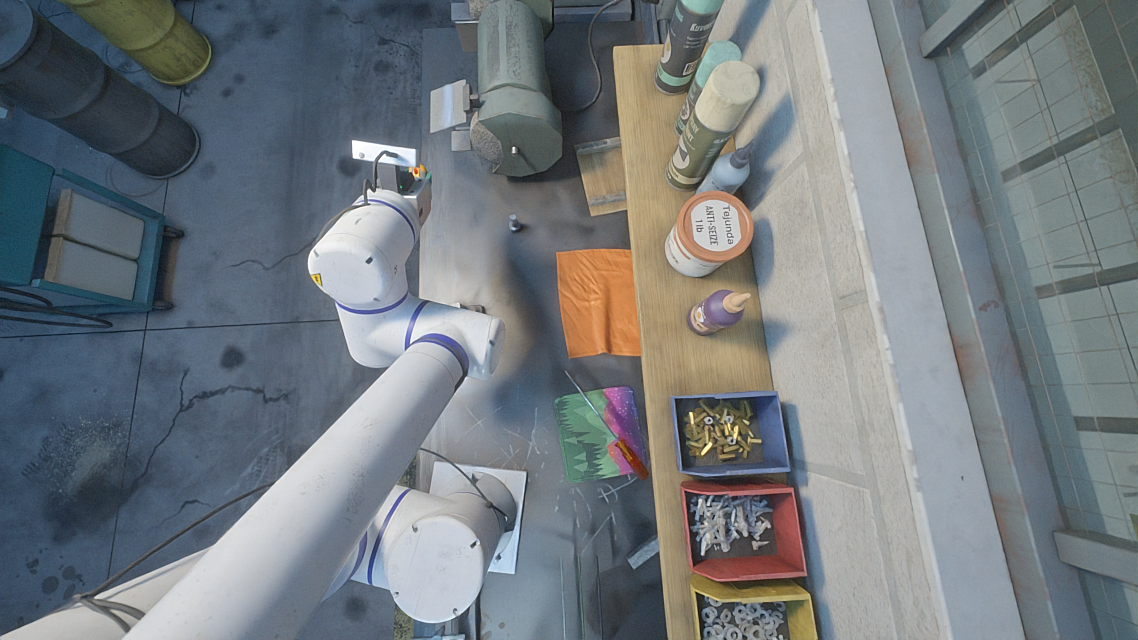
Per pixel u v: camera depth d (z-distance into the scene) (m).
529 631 0.862
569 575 0.884
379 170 0.577
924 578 0.366
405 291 0.568
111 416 1.815
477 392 0.961
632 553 0.881
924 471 0.348
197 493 1.753
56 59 1.494
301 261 1.965
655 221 0.652
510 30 0.870
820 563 0.516
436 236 1.038
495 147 0.929
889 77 0.425
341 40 2.217
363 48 2.208
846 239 0.441
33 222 1.409
